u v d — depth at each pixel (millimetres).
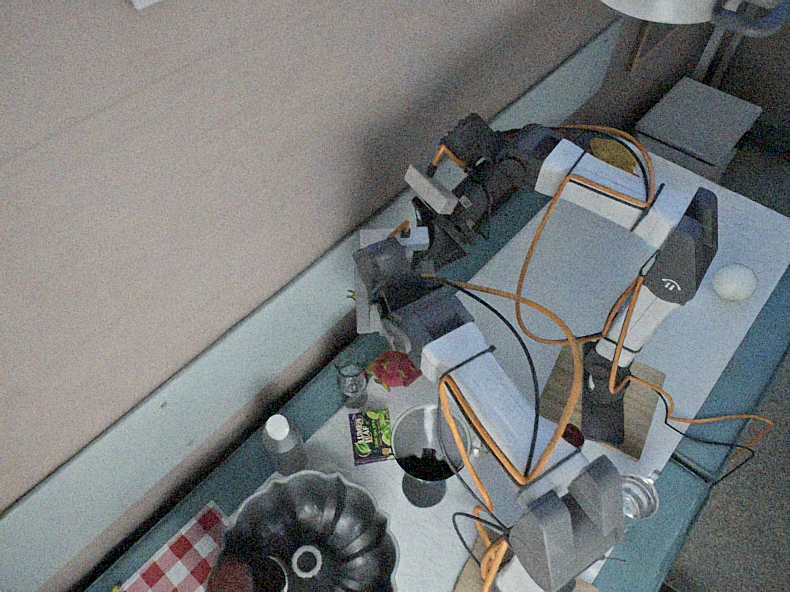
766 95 2437
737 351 1150
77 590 950
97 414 756
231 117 657
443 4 845
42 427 694
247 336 904
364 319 826
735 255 1295
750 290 1167
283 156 759
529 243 1317
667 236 725
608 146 1424
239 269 818
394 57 825
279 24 637
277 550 925
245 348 918
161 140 602
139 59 536
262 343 949
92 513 845
